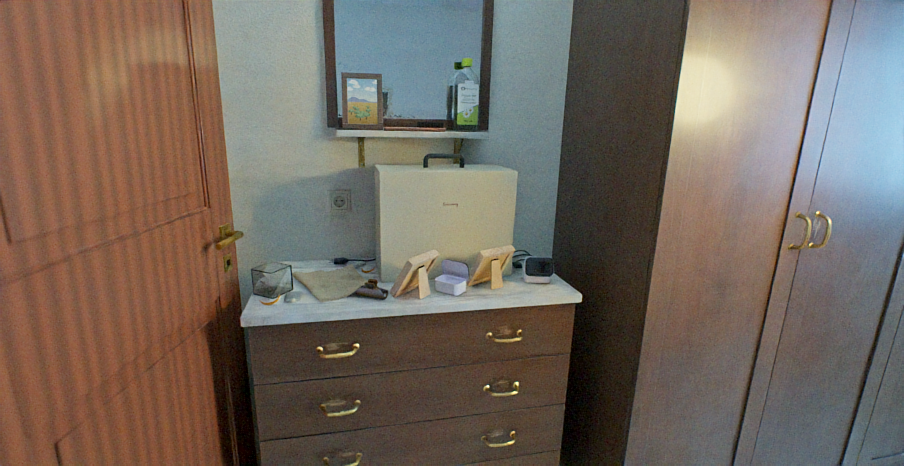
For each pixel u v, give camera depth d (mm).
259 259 1584
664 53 1165
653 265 1239
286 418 1253
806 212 1315
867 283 1457
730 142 1207
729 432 1483
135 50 901
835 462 1651
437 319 1282
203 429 1188
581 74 1569
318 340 1218
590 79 1513
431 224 1399
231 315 1309
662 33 1170
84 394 801
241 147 1482
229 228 1270
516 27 1587
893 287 1480
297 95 1482
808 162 1272
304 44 1449
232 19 1387
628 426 1373
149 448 978
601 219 1477
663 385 1366
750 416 1475
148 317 957
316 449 1298
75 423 791
